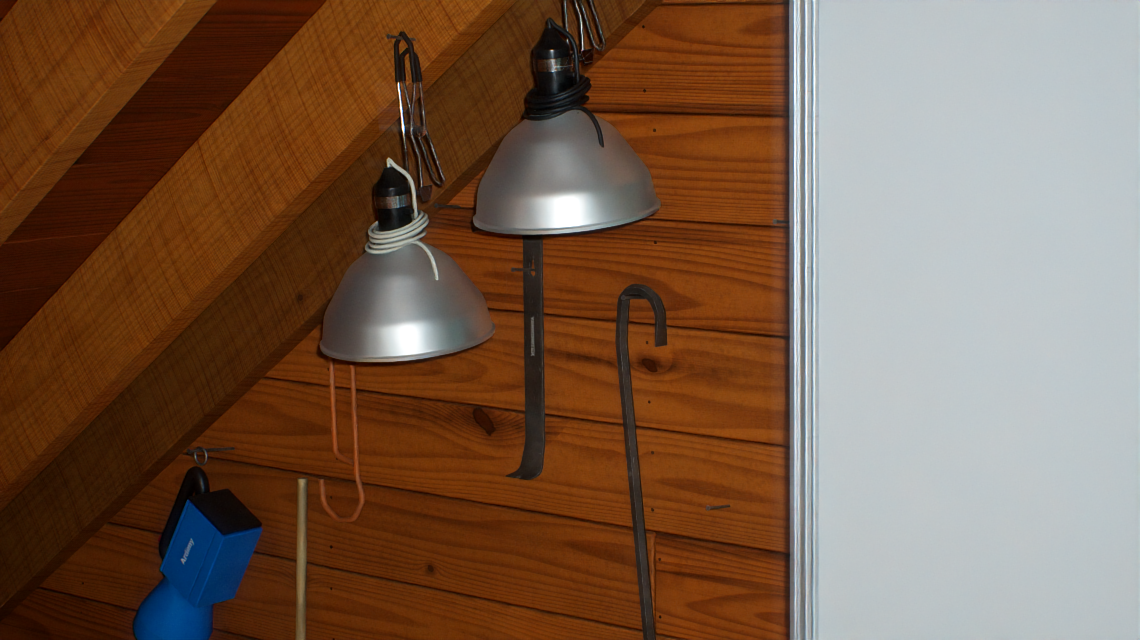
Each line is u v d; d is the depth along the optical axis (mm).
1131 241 1953
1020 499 2049
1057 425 2017
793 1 2124
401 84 2863
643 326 3099
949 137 2056
